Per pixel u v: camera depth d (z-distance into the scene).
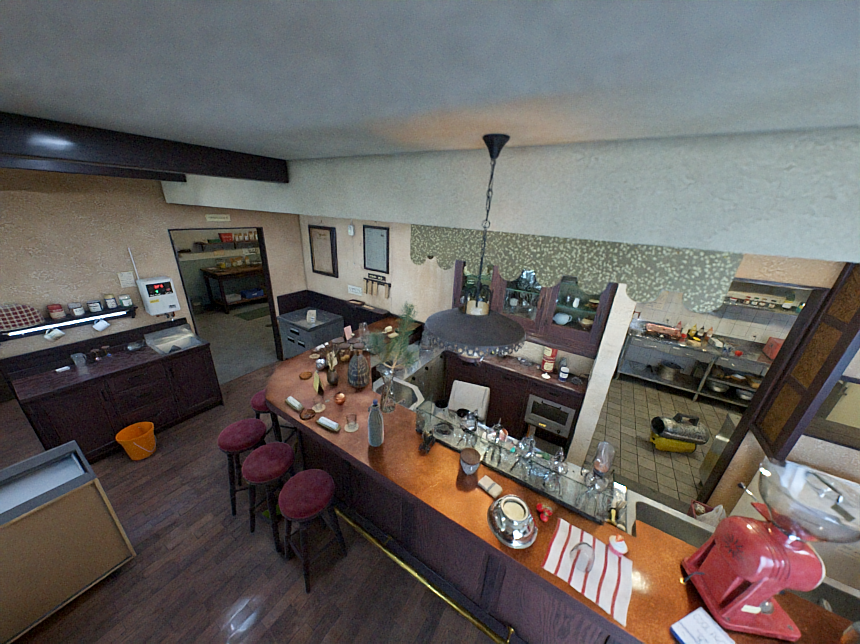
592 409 2.423
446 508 1.404
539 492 1.499
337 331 4.322
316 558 2.080
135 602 1.810
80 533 1.705
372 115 0.306
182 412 3.194
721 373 3.881
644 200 0.972
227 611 1.791
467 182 1.272
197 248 6.207
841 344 1.604
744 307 3.755
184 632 1.696
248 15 0.149
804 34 0.142
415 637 1.723
